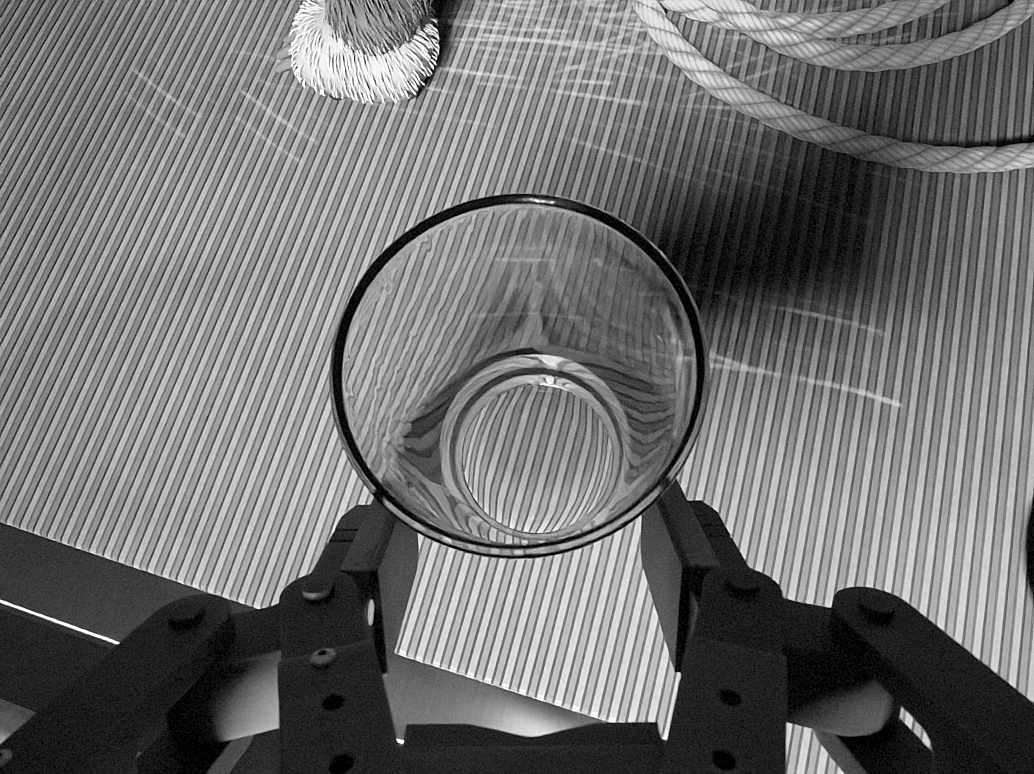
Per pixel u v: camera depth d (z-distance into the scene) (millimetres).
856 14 263
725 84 259
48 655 1049
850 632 93
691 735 69
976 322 237
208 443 241
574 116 270
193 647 91
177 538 232
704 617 95
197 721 96
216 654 95
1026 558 214
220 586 227
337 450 238
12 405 250
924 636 90
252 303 256
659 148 264
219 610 99
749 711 72
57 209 273
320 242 261
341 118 277
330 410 242
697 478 227
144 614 230
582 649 215
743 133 263
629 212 257
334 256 259
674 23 280
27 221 272
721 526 131
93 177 276
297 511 232
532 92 274
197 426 243
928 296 240
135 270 263
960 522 218
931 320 238
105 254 266
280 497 234
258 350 250
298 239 262
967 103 261
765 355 238
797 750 203
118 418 246
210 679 95
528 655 215
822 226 250
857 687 94
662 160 262
